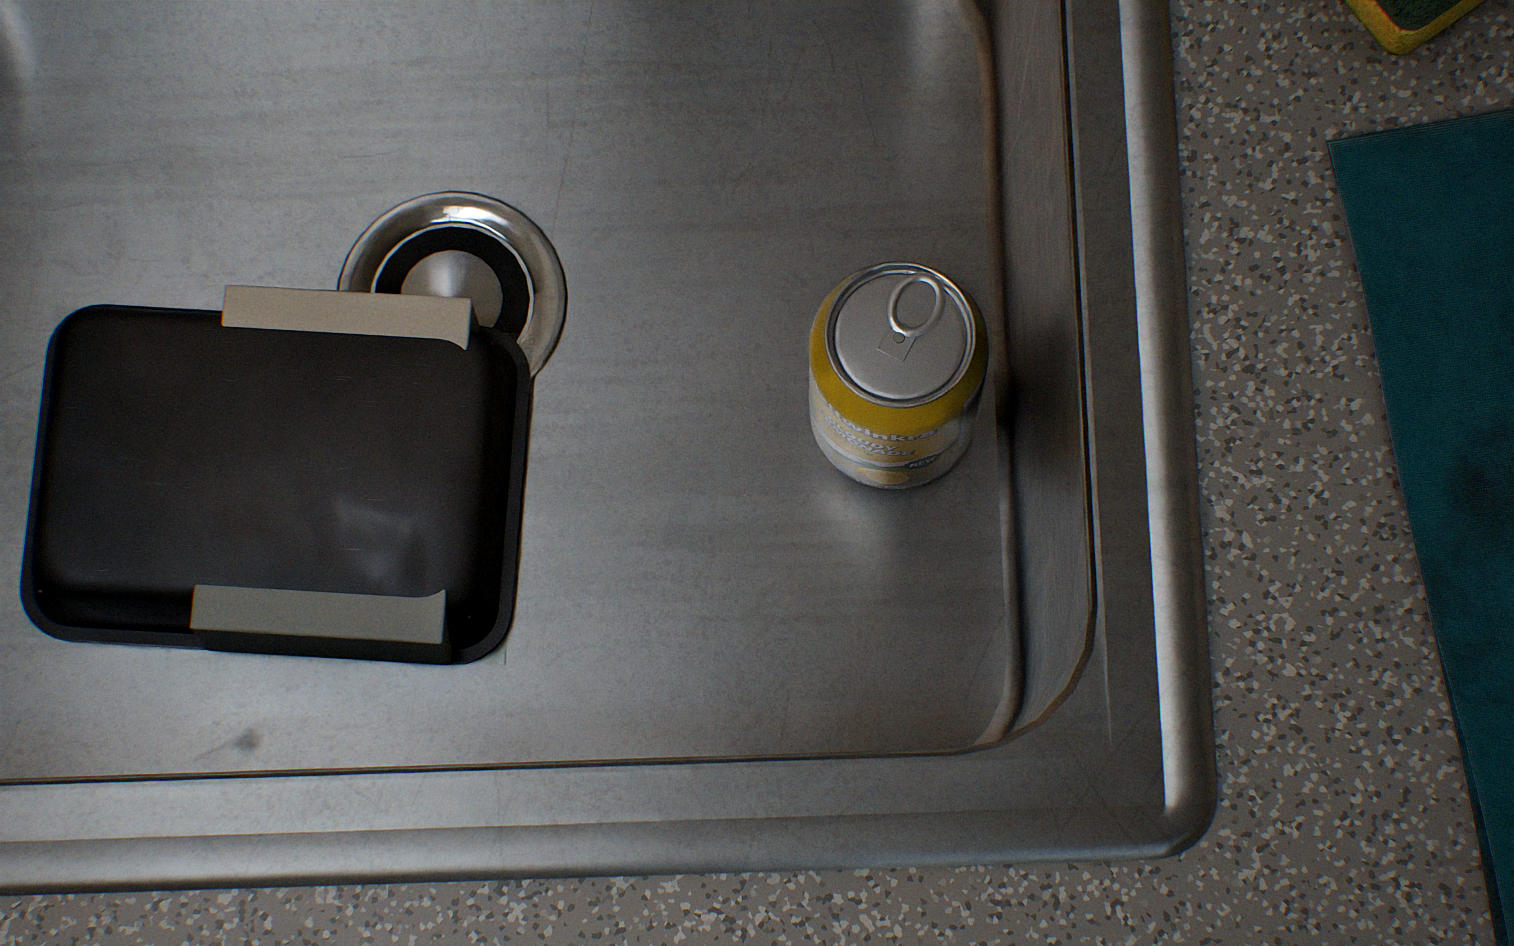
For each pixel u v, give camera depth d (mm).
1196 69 1332
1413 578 1286
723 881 1262
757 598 1460
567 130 1509
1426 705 1275
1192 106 1329
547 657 1455
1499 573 1283
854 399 1367
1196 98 1330
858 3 1521
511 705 1451
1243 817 1266
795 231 1497
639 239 1497
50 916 1262
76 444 1432
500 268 1494
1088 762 1269
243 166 1506
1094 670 1277
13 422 1481
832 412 1387
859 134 1507
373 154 1507
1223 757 1271
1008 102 1472
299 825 1266
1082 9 1336
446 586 1417
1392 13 1303
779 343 1486
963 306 1373
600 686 1452
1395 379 1300
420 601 1416
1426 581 1282
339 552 1421
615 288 1492
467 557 1421
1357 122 1327
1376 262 1310
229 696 1453
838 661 1454
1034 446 1413
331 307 1445
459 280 1490
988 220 1497
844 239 1496
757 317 1489
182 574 1419
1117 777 1267
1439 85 1330
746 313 1489
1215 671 1278
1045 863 1263
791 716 1449
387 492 1427
